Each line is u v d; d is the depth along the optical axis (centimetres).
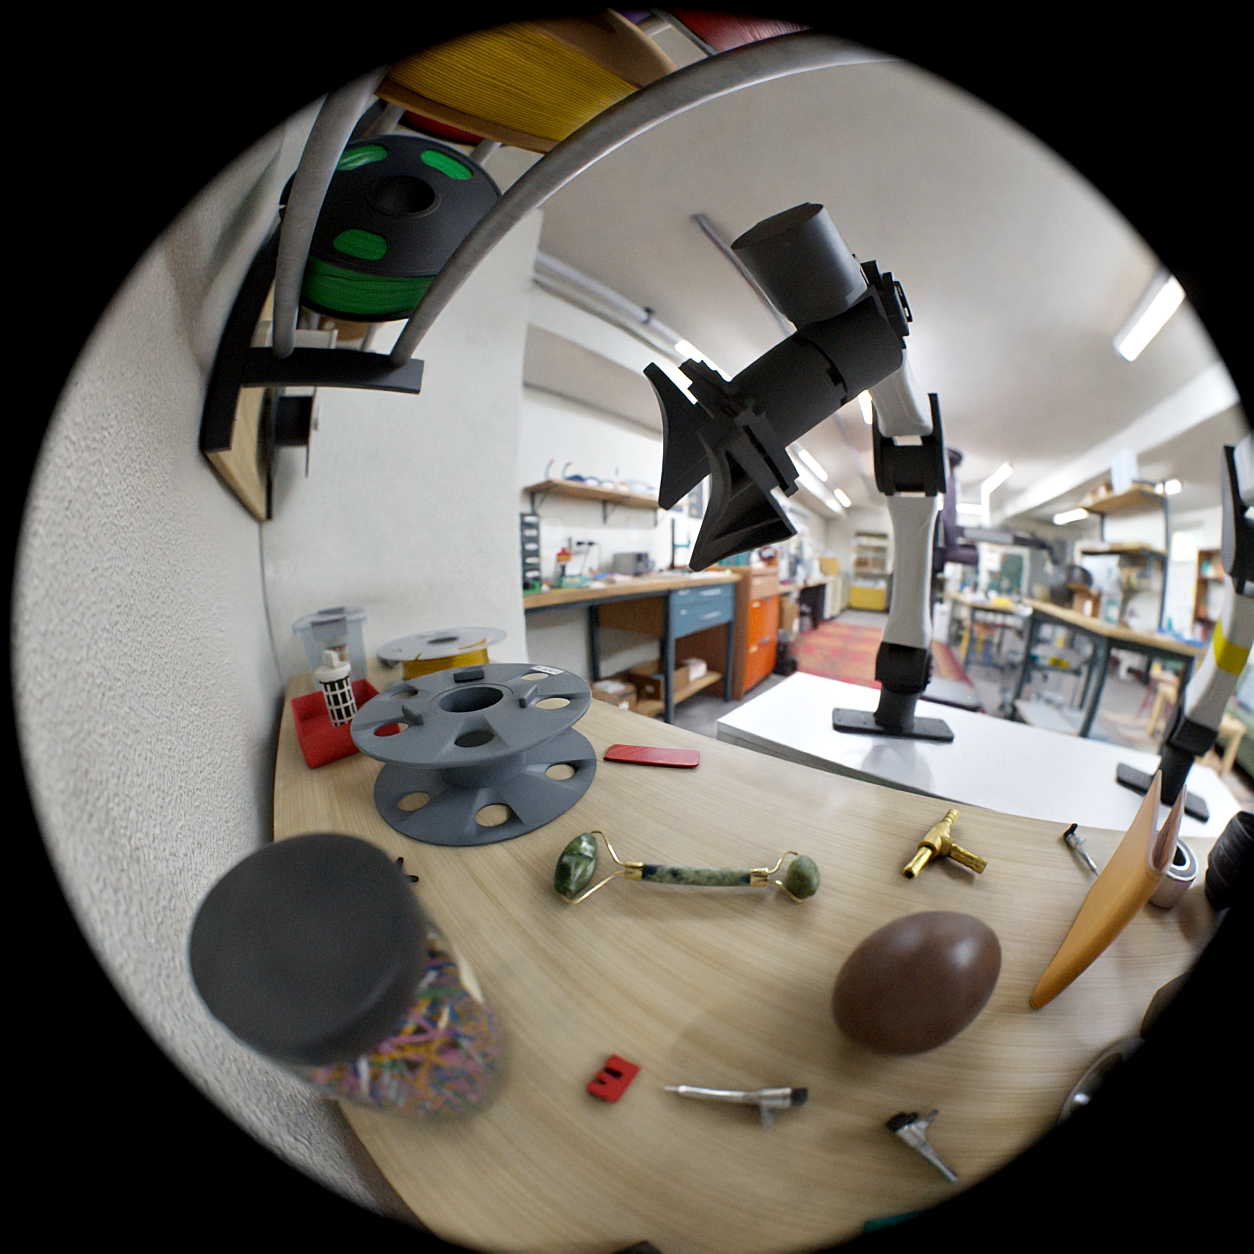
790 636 308.8
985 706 202.6
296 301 9.5
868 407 192.9
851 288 10.6
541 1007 9.5
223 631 19.8
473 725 21.9
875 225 51.9
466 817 21.1
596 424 194.8
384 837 17.9
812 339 14.4
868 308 12.3
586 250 84.1
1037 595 137.9
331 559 53.2
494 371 71.3
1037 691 212.9
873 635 449.1
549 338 113.2
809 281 10.7
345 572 56.1
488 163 34.0
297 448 42.0
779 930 13.3
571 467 187.2
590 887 16.6
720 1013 9.4
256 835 15.2
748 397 14.9
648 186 52.8
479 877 16.4
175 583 10.1
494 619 86.7
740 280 101.4
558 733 21.7
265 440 31.3
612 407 194.0
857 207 46.6
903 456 32.1
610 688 178.4
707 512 20.7
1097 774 22.3
